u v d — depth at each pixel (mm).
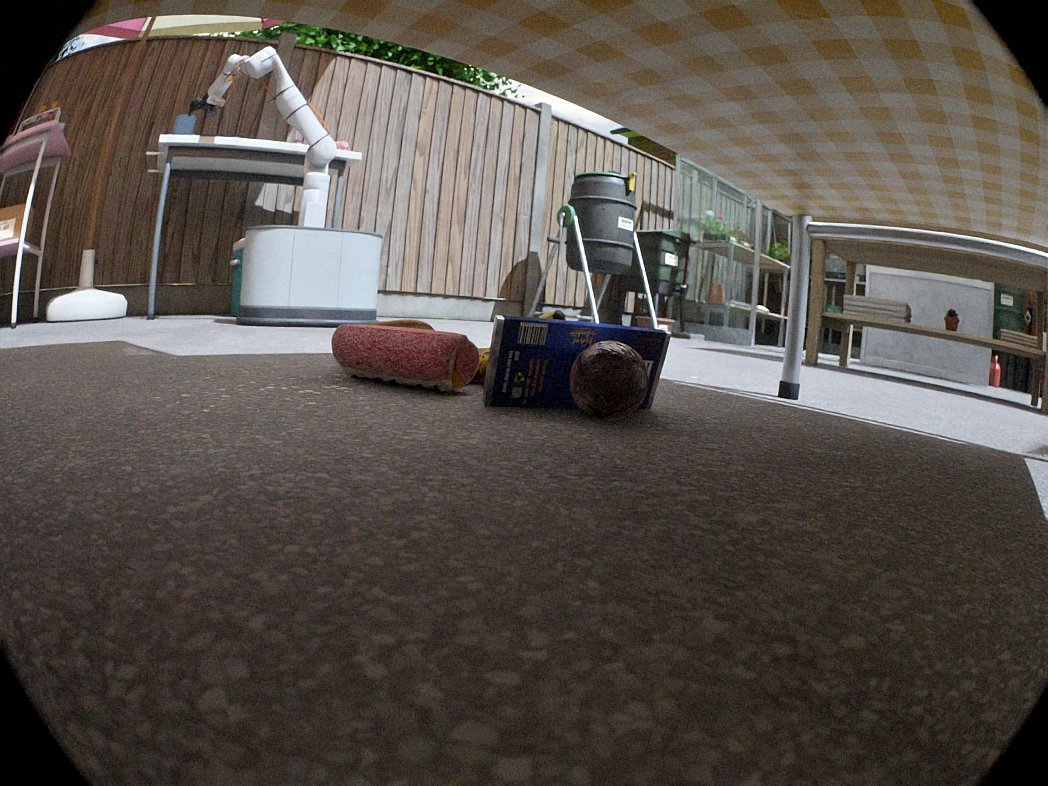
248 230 1421
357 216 2762
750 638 136
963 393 1476
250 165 2018
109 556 129
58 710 52
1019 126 179
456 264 3235
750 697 108
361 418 380
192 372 518
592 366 424
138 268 2011
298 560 161
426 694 107
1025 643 94
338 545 177
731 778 81
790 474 317
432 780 80
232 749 74
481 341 1370
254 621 121
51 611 86
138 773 53
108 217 1828
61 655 72
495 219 3351
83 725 55
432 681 112
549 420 433
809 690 108
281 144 1815
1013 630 106
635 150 4081
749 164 500
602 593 163
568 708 107
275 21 2688
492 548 190
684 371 1009
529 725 100
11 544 102
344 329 542
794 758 84
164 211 2043
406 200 2934
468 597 154
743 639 135
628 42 285
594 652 130
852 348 5136
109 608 103
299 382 513
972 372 2386
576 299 3929
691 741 94
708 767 86
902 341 2773
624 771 86
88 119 1555
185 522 170
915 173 377
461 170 3122
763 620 145
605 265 3121
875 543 203
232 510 190
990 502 253
